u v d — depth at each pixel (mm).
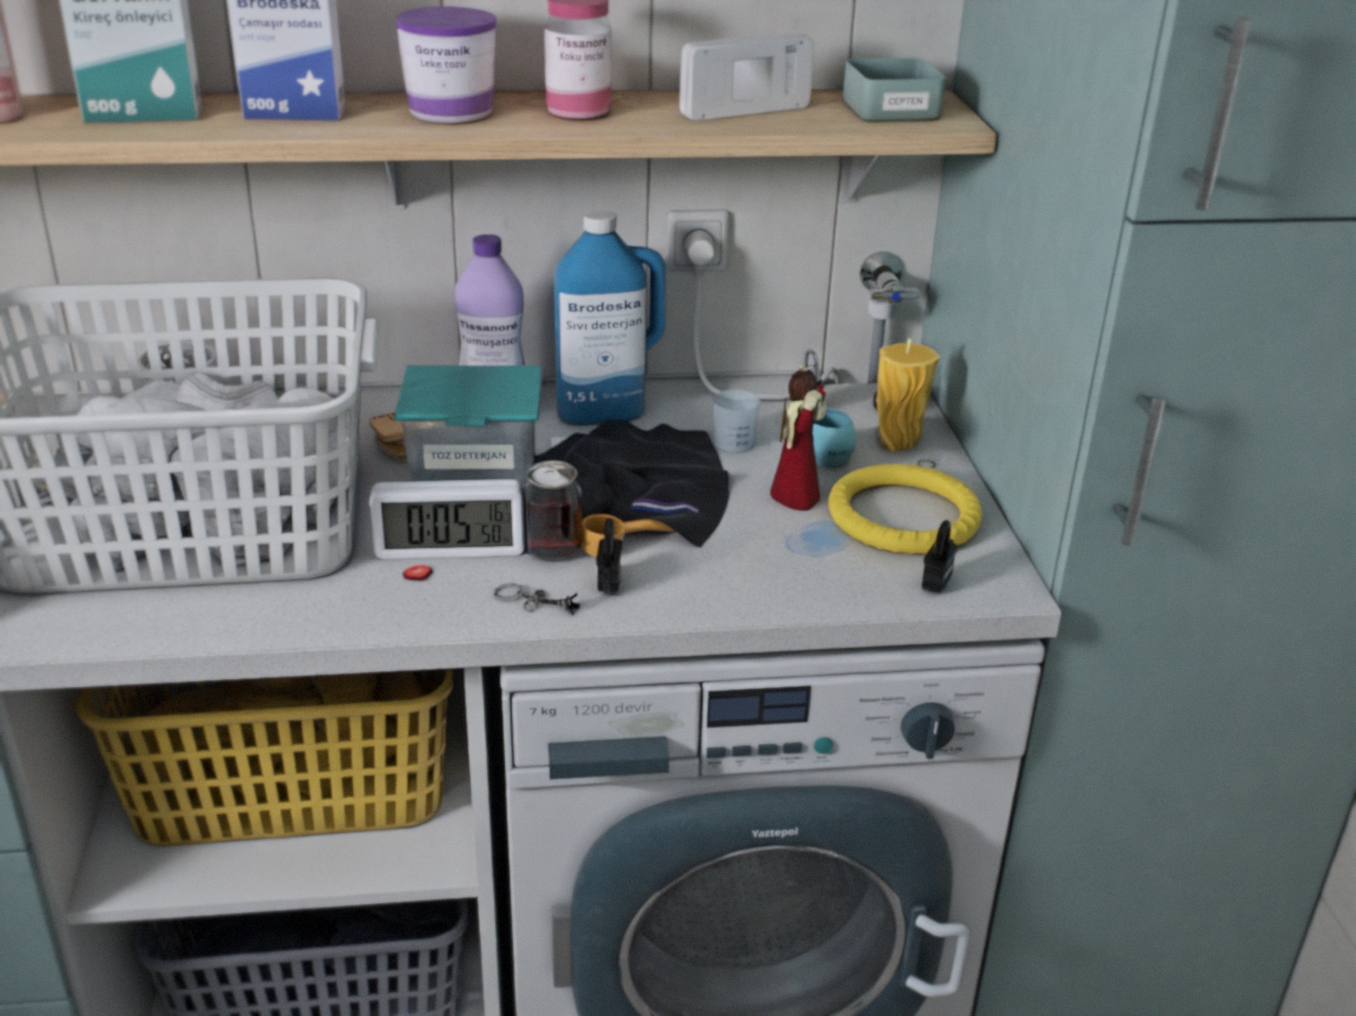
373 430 1872
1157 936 1890
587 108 1684
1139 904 1853
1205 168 1296
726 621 1531
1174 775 1741
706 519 1696
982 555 1654
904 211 1945
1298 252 1395
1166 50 1277
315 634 1492
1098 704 1667
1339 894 1847
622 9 1765
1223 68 1291
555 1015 1821
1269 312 1425
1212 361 1447
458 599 1552
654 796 1650
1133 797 1752
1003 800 1719
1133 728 1693
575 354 1841
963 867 1770
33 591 1534
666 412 1937
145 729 1655
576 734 1578
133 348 1736
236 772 1832
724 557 1637
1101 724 1684
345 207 1851
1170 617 1612
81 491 1469
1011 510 1707
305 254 1877
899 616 1547
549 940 1750
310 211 1849
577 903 1677
